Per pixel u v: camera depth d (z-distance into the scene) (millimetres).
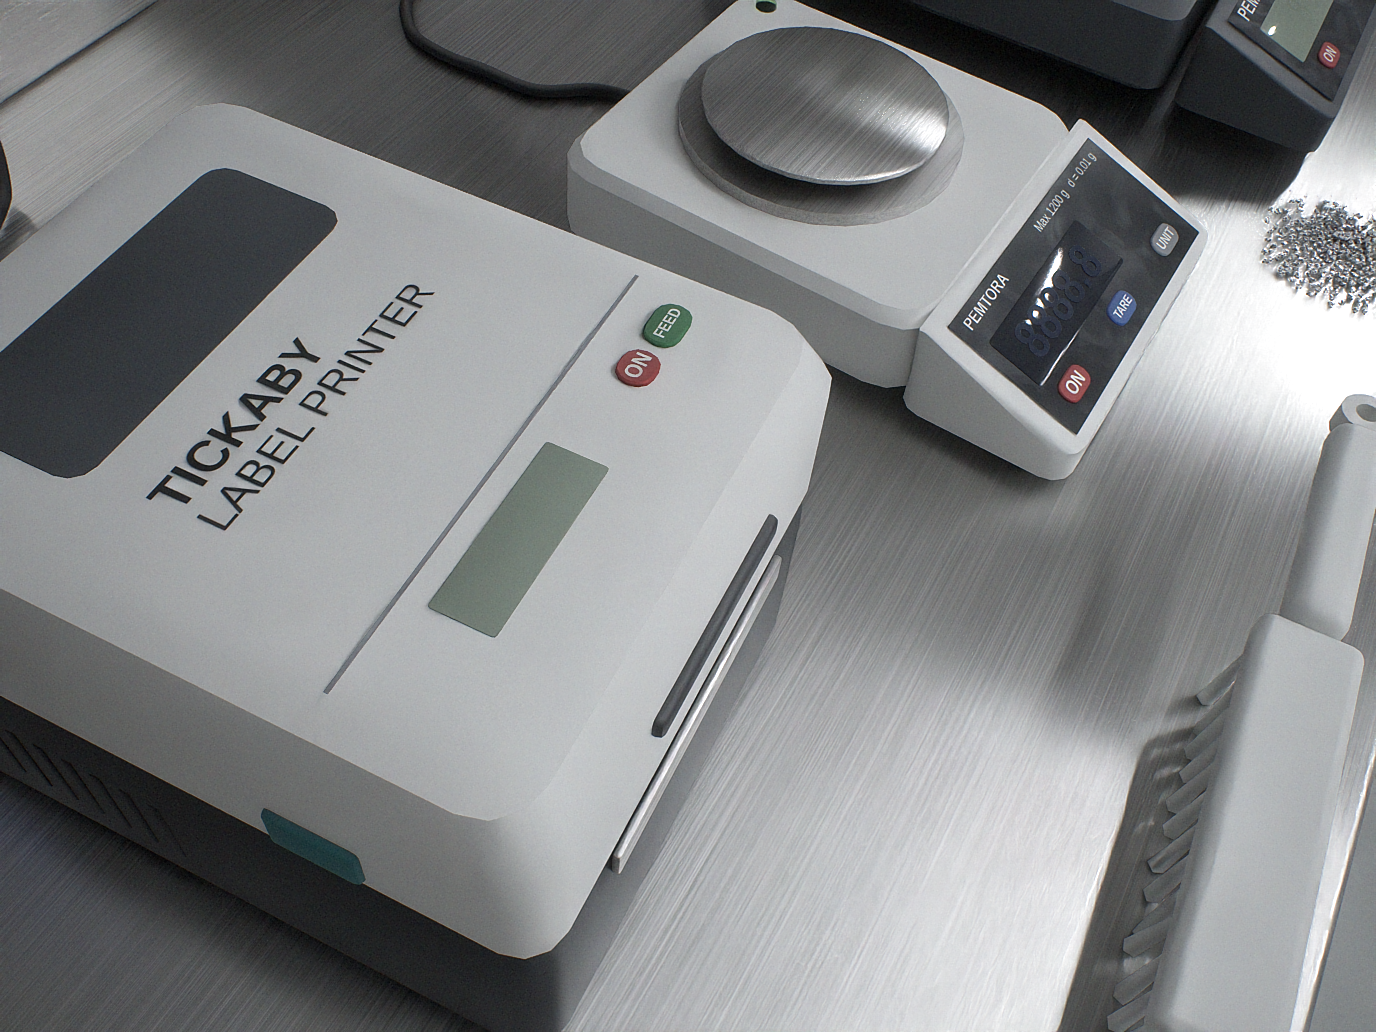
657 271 413
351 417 365
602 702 324
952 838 486
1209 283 681
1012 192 624
